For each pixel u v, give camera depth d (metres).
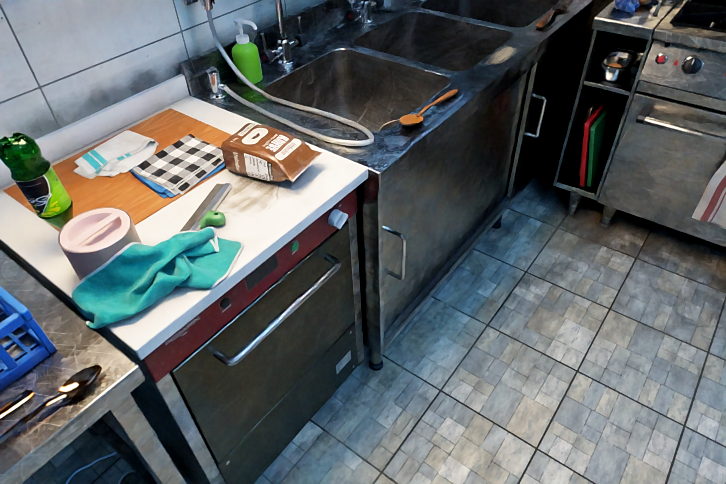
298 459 1.549
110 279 0.883
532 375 1.736
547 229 2.276
